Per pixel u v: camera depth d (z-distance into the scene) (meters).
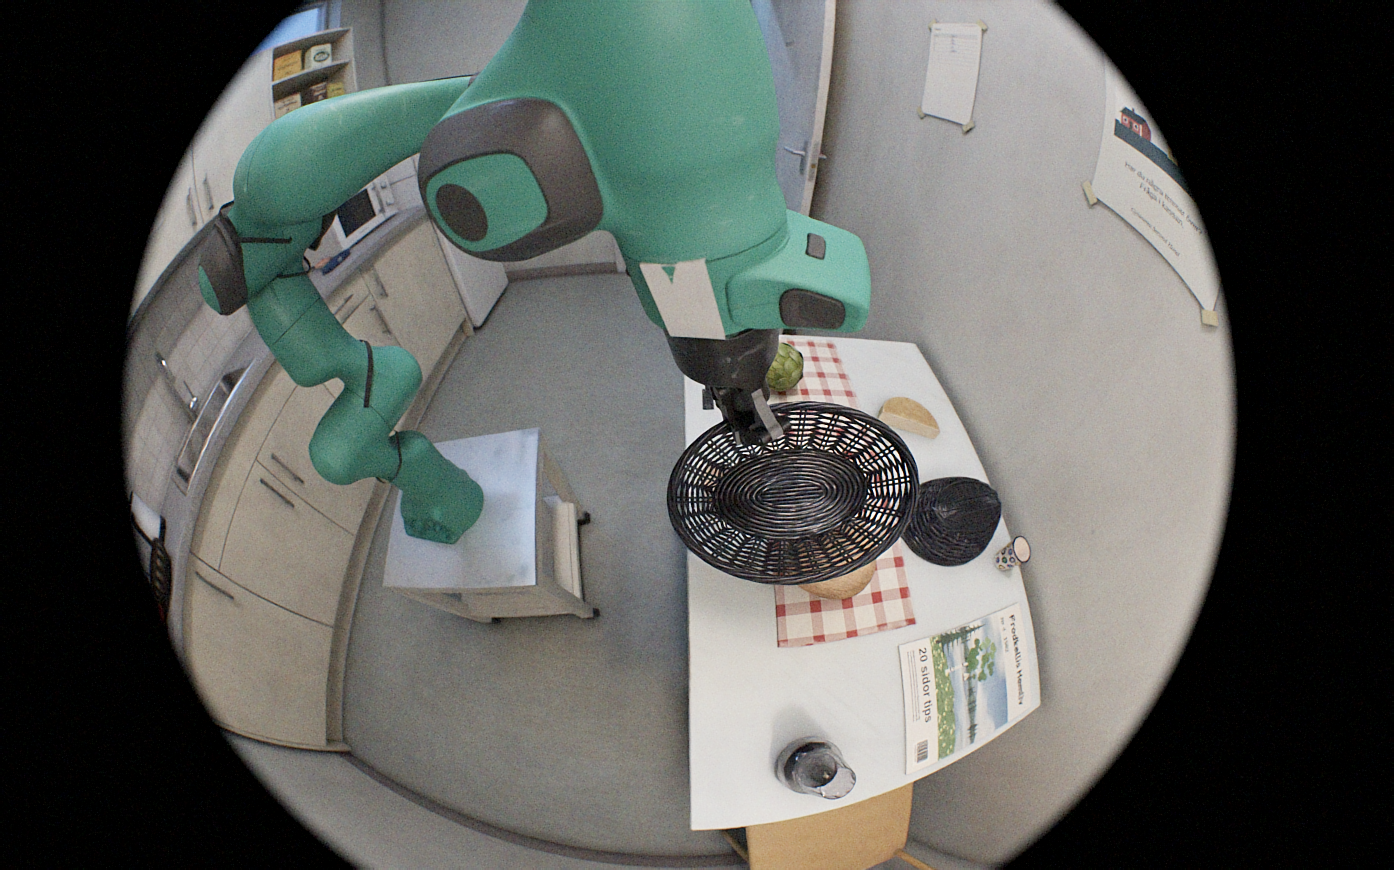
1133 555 0.159
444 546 0.614
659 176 0.106
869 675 0.344
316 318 0.284
